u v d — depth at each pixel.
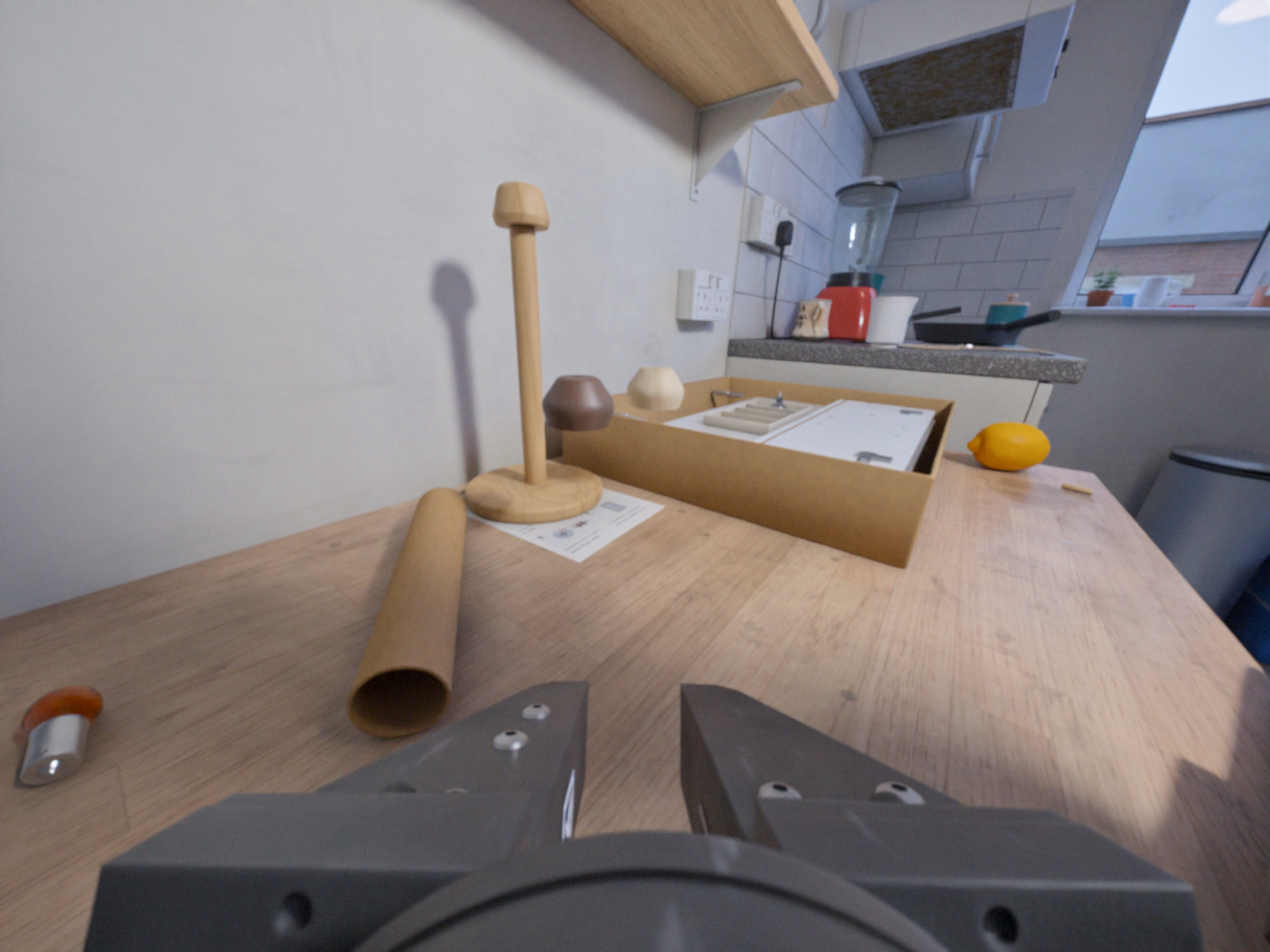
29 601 0.287
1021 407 0.725
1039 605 0.320
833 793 0.062
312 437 0.392
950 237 1.748
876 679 0.246
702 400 0.868
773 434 0.516
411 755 0.072
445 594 0.250
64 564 0.295
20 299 0.256
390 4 0.360
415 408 0.461
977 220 1.687
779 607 0.307
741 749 0.076
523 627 0.277
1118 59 1.390
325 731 0.204
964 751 0.206
